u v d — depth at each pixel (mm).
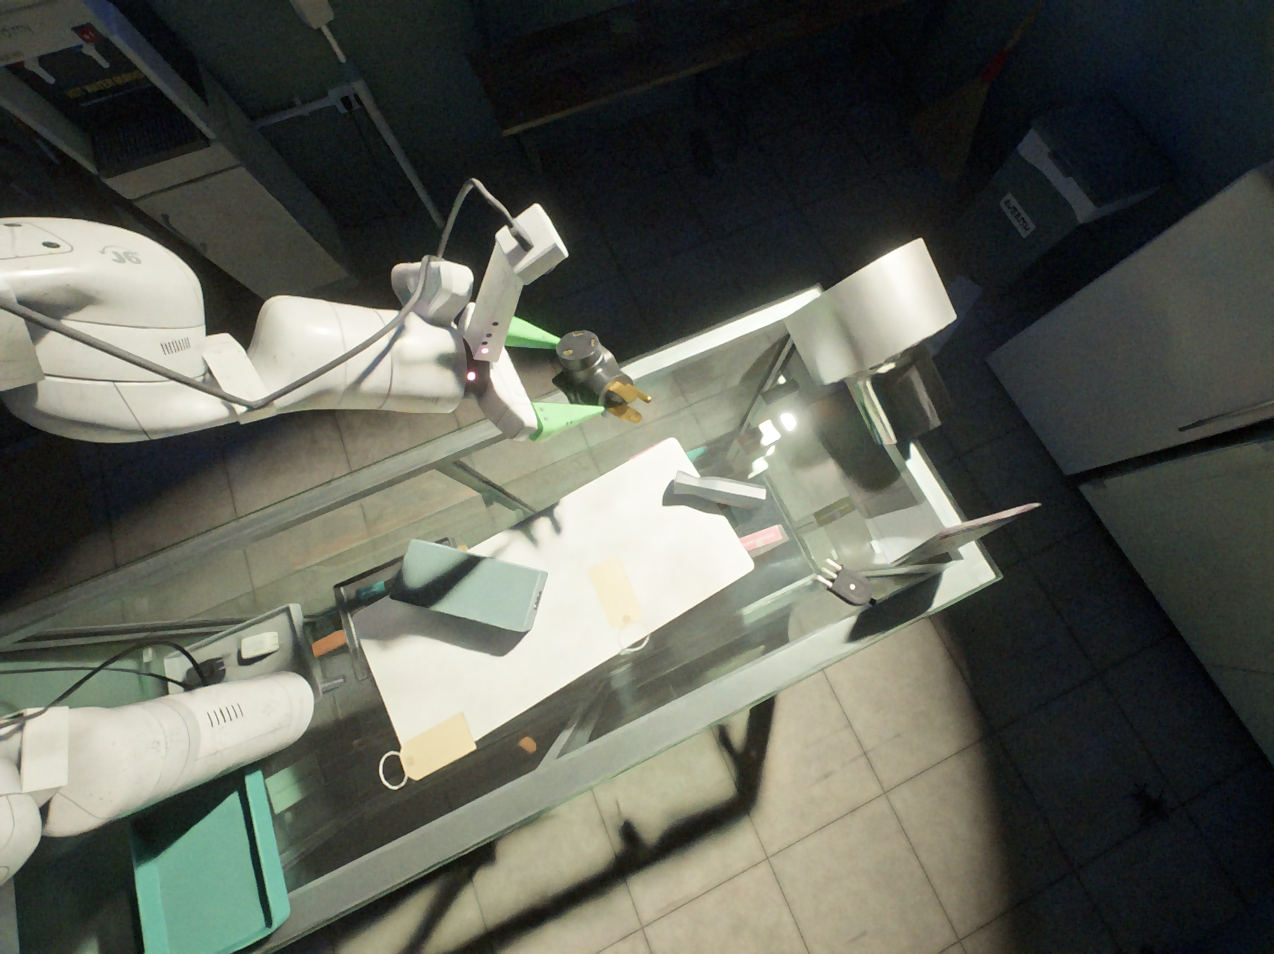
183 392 235
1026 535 1536
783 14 1533
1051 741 1379
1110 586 1496
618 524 608
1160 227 1461
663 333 1719
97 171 1124
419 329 314
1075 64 1491
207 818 522
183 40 1237
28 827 295
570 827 1314
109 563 1493
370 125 1594
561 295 1758
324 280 1656
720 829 1316
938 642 1448
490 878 1282
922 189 1897
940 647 1444
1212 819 1330
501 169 1909
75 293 190
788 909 1268
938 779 1351
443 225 1746
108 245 200
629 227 1840
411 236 1784
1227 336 1036
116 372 210
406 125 1640
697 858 1297
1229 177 1284
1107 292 1216
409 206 1858
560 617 578
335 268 1632
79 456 1583
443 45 1480
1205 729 1390
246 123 1375
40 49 928
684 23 1518
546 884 1279
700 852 1301
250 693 487
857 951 1245
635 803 1331
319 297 1732
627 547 601
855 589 578
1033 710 1400
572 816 1321
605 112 1903
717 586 589
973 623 1463
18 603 1459
